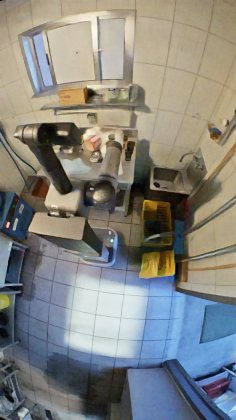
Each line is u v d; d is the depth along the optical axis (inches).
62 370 37.34
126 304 56.57
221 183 37.20
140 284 60.67
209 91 29.76
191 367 38.31
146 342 47.96
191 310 54.32
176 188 72.63
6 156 60.72
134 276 62.25
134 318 53.63
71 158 47.69
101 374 38.45
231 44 11.92
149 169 69.68
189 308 54.85
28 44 17.12
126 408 15.66
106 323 52.29
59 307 54.22
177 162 63.26
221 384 20.28
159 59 24.55
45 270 61.48
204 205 47.35
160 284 60.60
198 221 50.80
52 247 66.65
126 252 67.01
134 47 22.01
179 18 10.46
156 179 75.29
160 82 31.55
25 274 59.54
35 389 24.45
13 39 11.90
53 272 61.40
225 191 35.02
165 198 66.94
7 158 61.92
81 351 44.63
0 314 41.24
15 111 40.39
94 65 28.48
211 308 53.66
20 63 21.98
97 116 43.12
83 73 31.04
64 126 11.75
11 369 28.97
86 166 45.86
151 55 23.78
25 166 76.32
